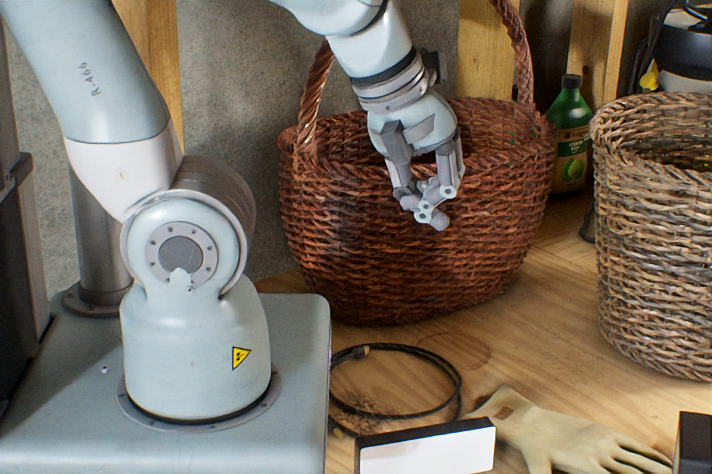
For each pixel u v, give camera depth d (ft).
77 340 3.246
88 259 3.362
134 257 2.667
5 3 2.437
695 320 3.967
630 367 4.195
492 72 5.008
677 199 3.726
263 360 2.904
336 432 3.702
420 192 2.918
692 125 4.581
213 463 2.741
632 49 6.700
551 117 5.648
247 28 4.762
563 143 5.686
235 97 4.853
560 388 4.041
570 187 5.836
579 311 4.627
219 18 4.649
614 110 4.362
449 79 5.721
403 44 2.559
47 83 2.524
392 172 2.852
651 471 3.479
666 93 4.513
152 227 2.623
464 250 4.389
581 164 5.825
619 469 3.461
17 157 3.063
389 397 3.960
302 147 4.168
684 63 4.772
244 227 2.686
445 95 5.745
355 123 4.765
